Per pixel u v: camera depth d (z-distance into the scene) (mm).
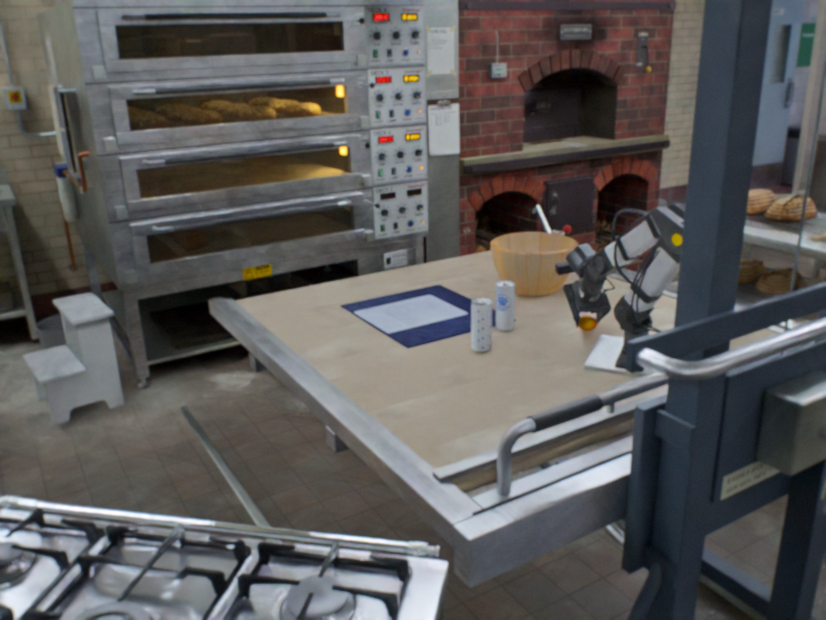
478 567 1246
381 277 2635
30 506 1395
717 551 2560
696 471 1322
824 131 6831
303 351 2022
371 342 2069
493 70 4418
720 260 1187
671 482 1356
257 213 3824
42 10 4553
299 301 2415
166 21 3404
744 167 1153
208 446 3324
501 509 1292
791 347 1159
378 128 4156
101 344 3598
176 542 1250
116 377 3685
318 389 1760
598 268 1893
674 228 1673
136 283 3712
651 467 1374
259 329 2170
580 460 1452
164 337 4221
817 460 1375
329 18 3791
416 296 2418
